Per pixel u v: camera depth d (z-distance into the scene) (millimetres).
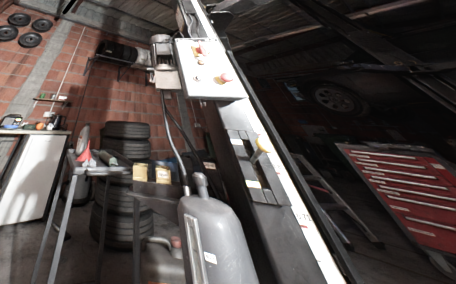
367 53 2024
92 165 897
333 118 5531
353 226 1850
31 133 1950
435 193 1420
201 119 4216
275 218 373
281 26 5868
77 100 2951
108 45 3474
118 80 3647
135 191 604
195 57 642
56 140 2032
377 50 1948
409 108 3349
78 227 1539
